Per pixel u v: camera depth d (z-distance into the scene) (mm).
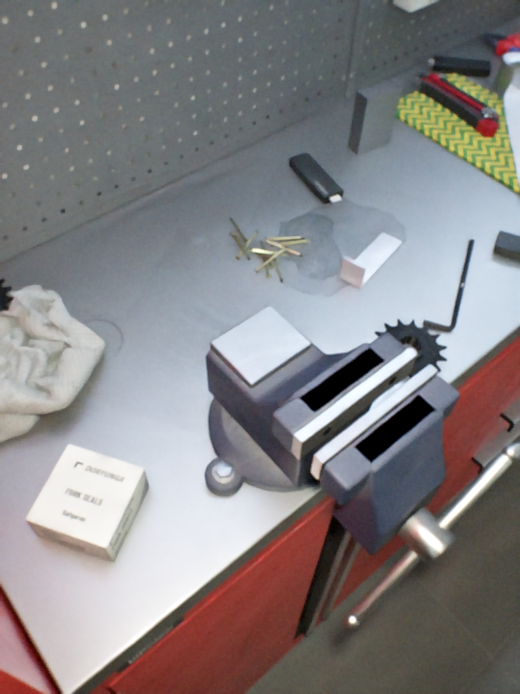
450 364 671
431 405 459
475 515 1582
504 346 724
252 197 829
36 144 670
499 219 817
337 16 848
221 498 570
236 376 543
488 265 765
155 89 727
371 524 470
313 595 1116
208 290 726
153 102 737
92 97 679
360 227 800
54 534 519
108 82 680
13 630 469
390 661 1370
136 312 702
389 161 886
